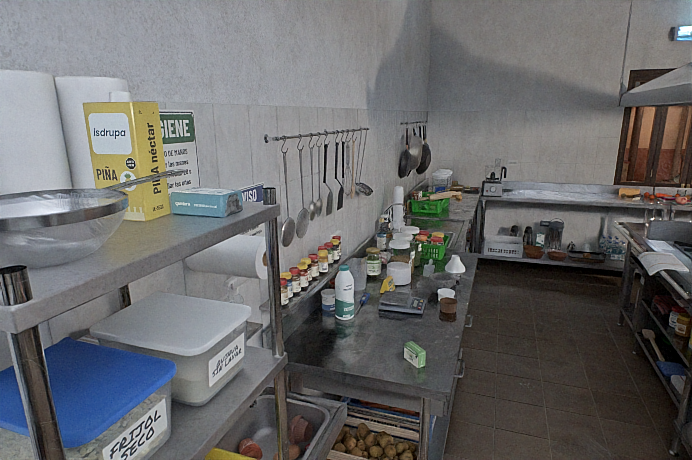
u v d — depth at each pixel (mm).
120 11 986
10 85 614
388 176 3835
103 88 739
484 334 3689
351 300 1976
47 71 840
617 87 4798
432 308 2097
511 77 5119
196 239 611
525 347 3478
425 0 4819
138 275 516
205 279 1346
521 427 2592
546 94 5042
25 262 461
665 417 2666
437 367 1608
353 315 2008
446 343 1776
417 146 4354
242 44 1441
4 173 634
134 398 573
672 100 2453
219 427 701
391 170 3923
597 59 4797
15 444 569
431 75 5407
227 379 803
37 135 647
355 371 1588
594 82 4858
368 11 2656
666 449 2415
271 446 1474
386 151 3705
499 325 3843
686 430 2256
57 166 679
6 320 388
